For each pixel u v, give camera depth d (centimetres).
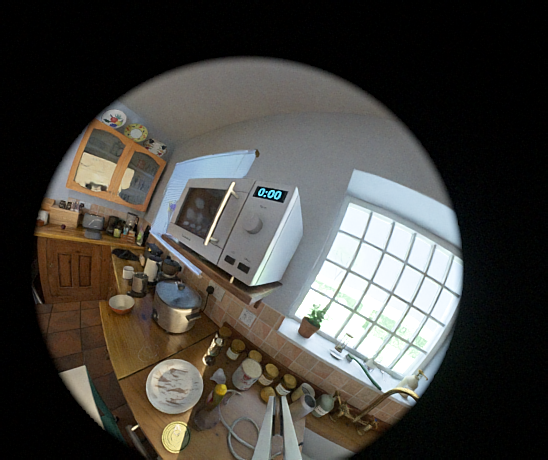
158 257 89.0
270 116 64.8
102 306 41.8
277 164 62.3
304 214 55.6
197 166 96.7
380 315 53.0
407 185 30.3
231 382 43.2
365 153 38.6
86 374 19.3
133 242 129.7
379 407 29.2
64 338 50.4
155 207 142.4
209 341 61.2
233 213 29.6
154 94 52.7
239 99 56.6
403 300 46.5
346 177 44.9
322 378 46.1
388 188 38.8
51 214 53.1
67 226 71.3
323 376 45.9
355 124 38.2
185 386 32.5
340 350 56.0
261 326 63.4
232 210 29.8
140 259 106.4
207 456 15.6
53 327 48.1
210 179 34.9
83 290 88.7
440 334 30.4
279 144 61.5
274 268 36.9
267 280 36.7
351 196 61.7
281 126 60.6
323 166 50.0
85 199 86.9
